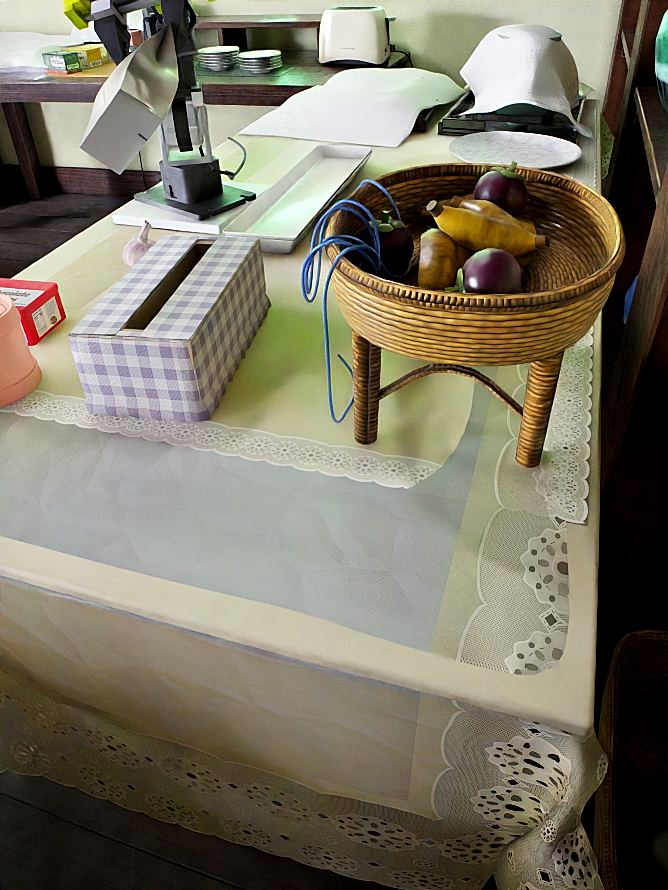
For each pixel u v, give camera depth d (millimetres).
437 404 663
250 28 2771
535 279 604
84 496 574
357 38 2301
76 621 529
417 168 684
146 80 597
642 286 860
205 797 693
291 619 469
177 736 611
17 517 557
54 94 2449
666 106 1113
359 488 572
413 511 547
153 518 550
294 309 830
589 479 571
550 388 530
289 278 901
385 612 470
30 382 701
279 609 477
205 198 1089
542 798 486
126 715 618
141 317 660
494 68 1394
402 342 499
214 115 3061
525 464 582
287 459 604
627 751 801
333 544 521
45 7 2974
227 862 1000
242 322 737
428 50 2618
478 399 666
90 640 543
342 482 578
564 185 646
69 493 578
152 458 612
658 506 891
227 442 628
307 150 1389
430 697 433
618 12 2338
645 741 810
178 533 536
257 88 2181
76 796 1084
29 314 764
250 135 1502
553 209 672
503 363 494
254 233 1000
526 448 572
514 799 1059
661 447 833
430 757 492
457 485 569
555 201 667
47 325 799
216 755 612
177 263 739
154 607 482
